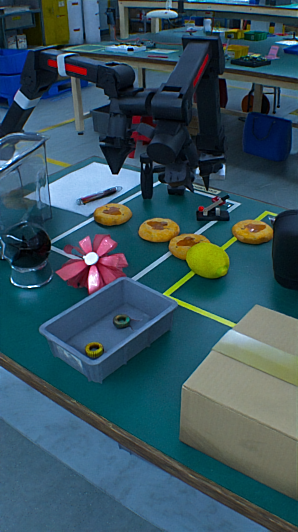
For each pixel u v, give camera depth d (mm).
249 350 622
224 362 607
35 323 877
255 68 2733
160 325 822
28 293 953
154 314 876
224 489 593
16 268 945
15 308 914
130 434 671
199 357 798
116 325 853
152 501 1118
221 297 931
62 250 1084
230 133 3862
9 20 6708
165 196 1301
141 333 767
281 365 597
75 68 1120
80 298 937
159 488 1148
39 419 1336
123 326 851
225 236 1121
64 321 811
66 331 824
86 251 936
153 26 4076
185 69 985
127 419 694
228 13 3396
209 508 1097
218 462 628
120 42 3671
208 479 606
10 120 1336
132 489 1147
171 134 961
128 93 1087
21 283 962
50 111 4526
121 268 956
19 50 4829
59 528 1226
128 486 1155
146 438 665
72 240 1120
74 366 775
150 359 797
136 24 9237
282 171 3203
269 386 571
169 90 967
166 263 1033
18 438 1485
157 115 963
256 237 1081
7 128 1361
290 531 540
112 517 1256
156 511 1094
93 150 3588
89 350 792
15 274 957
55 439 1278
